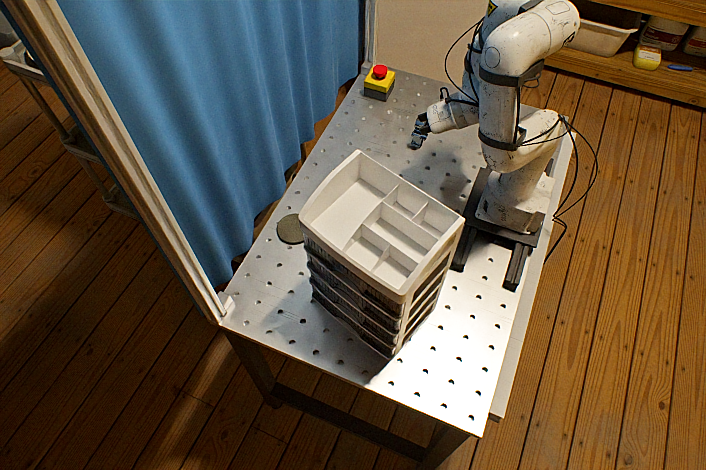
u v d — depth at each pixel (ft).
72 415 5.616
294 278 3.615
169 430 5.519
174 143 2.540
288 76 3.508
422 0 6.251
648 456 5.349
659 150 7.673
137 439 5.470
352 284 2.813
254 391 5.741
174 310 6.290
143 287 6.466
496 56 2.529
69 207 7.157
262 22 2.983
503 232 3.676
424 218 2.759
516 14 2.706
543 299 6.341
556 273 6.540
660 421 5.540
